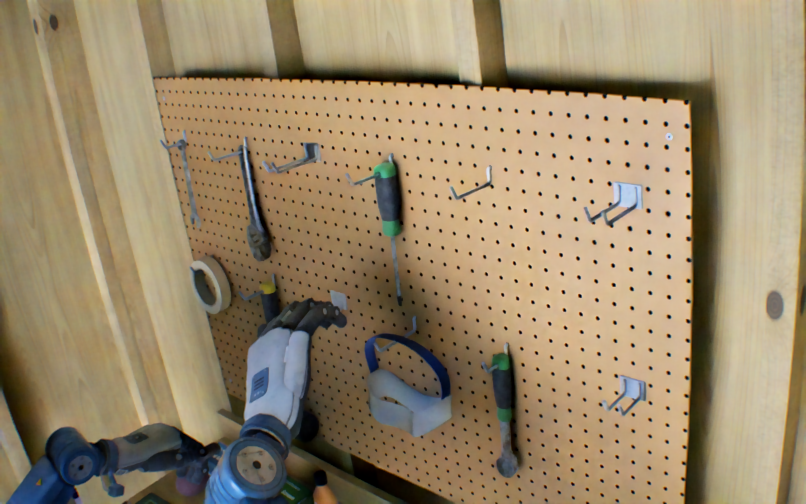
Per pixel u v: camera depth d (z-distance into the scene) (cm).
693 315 102.1
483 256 112.5
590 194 96.6
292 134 131.6
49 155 193.8
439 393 130.0
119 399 219.8
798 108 77.3
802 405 95.0
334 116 123.0
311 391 156.7
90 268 207.5
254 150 140.5
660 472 104.3
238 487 86.7
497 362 114.1
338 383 149.1
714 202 94.4
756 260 93.1
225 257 160.6
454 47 113.1
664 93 93.8
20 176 188.8
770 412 92.0
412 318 127.8
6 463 195.6
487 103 102.3
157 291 208.2
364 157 121.8
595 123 92.5
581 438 112.1
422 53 117.5
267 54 132.3
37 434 201.7
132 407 223.4
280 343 103.2
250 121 138.3
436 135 110.2
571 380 109.5
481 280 114.4
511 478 125.6
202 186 157.0
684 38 89.4
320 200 132.9
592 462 112.3
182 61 161.4
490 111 102.4
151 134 180.8
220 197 153.8
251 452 90.4
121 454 142.8
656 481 105.3
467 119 105.5
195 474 155.8
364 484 157.3
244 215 150.2
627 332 100.1
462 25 103.2
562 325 107.1
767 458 94.4
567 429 113.4
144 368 218.5
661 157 88.2
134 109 182.4
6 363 192.7
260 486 87.9
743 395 100.8
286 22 131.8
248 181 142.0
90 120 194.9
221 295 160.2
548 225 102.7
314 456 168.0
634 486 108.4
